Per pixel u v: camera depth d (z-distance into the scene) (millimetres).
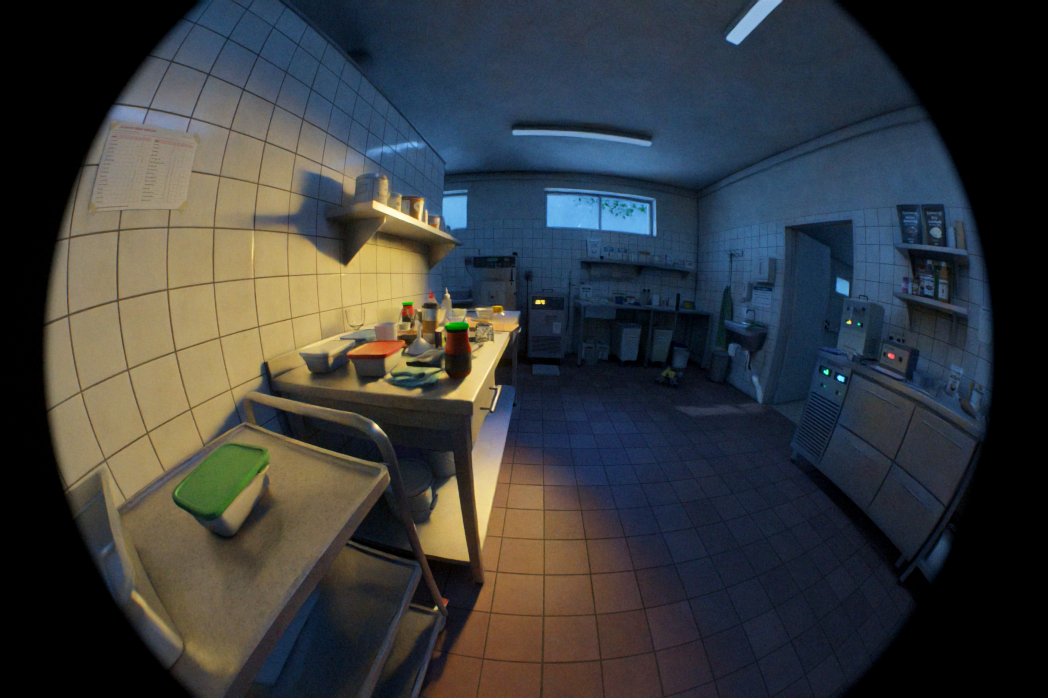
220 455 268
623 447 1848
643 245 3817
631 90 1494
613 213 6276
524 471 1616
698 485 1359
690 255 3779
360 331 1017
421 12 703
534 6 731
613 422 2212
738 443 1720
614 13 706
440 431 698
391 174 1254
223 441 388
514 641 613
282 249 656
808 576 502
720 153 2110
